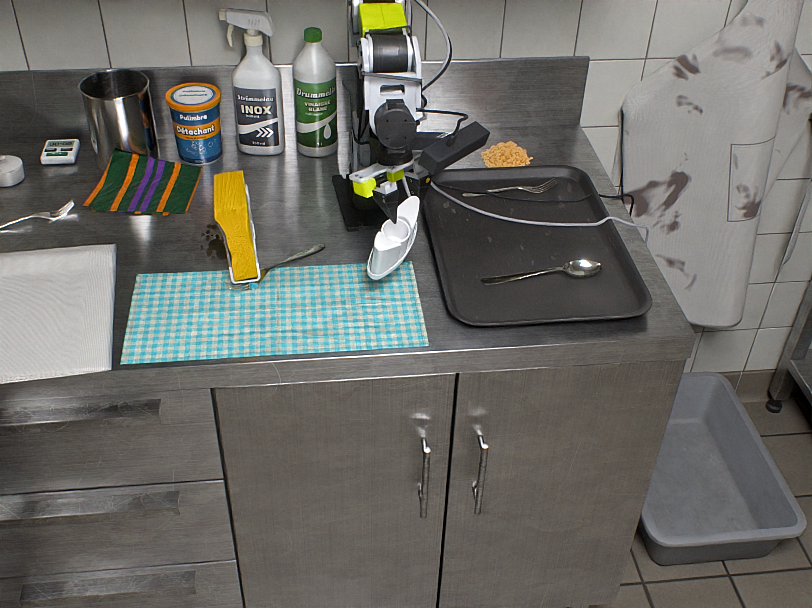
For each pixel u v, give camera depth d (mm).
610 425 1533
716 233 2045
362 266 1539
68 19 1703
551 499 1641
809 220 2206
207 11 1723
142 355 1357
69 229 1606
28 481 1459
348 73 1820
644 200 2059
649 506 2265
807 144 2067
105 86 1754
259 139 1792
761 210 2170
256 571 1676
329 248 1580
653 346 1424
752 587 2097
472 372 1419
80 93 1783
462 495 1605
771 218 2189
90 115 1687
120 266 1526
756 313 2381
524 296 1484
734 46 1816
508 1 1777
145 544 1591
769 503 2178
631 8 1815
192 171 1757
